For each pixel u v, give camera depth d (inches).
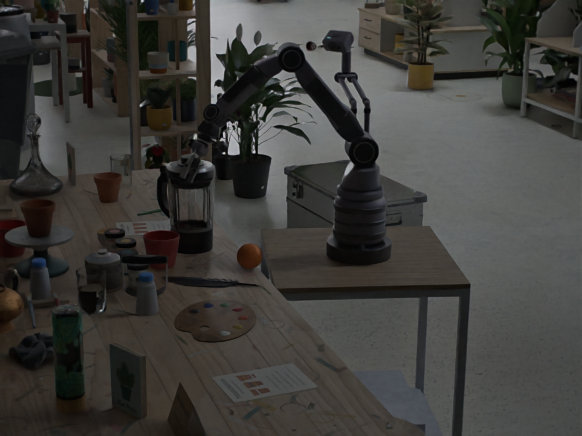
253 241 246.16
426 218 262.87
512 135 342.84
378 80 426.49
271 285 134.12
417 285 136.41
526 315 207.28
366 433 99.72
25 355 112.77
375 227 142.95
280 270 140.79
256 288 133.14
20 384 108.47
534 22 368.45
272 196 279.05
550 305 212.03
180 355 115.06
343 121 140.05
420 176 297.69
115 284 131.53
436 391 177.37
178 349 116.46
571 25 363.92
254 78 137.85
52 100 387.03
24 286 133.20
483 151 323.74
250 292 131.90
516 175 299.34
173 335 119.88
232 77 269.90
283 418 102.28
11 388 107.64
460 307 137.78
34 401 105.11
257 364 113.15
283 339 119.08
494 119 363.81
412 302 212.95
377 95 399.38
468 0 429.47
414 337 197.36
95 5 397.12
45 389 107.49
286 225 257.07
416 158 315.59
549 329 201.17
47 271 129.14
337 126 140.22
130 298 129.83
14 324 122.36
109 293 131.27
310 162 310.57
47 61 453.39
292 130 269.50
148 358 114.45
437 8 399.36
